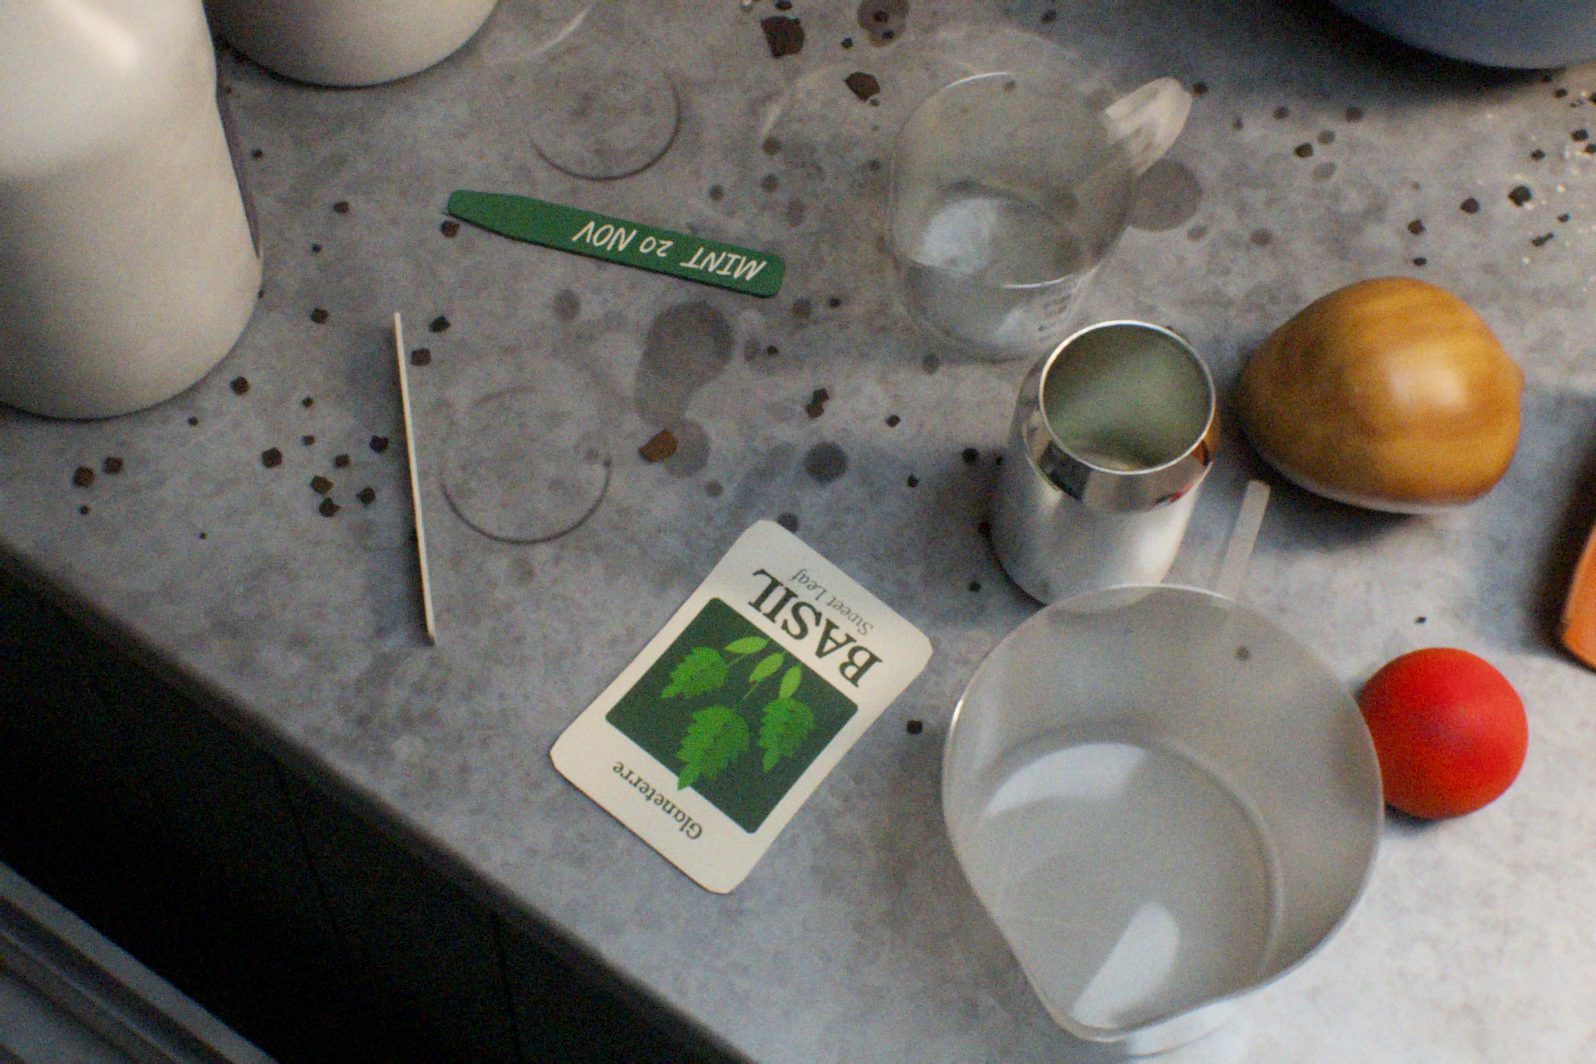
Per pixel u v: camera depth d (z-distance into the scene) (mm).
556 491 1066
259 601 1046
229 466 1065
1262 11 1156
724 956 1001
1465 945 1011
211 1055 1398
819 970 1000
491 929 1093
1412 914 1015
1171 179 1126
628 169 1119
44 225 938
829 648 1042
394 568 1052
